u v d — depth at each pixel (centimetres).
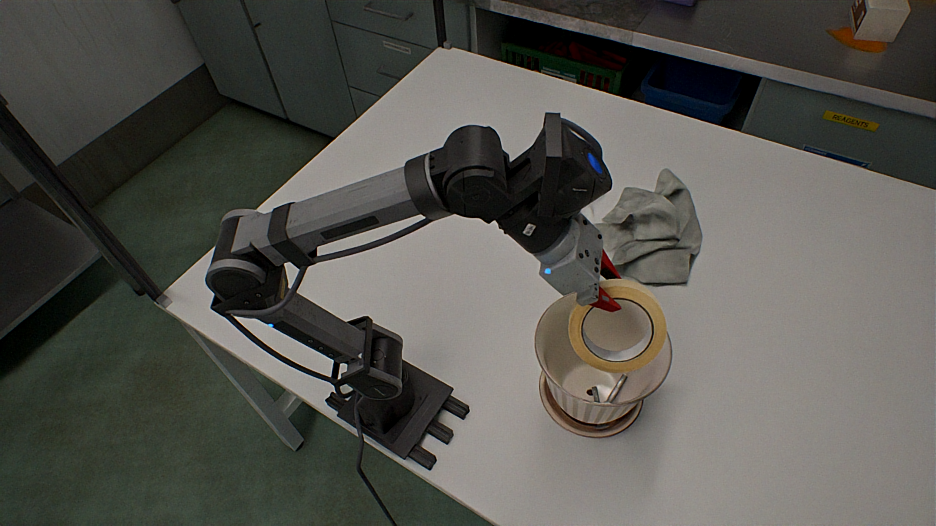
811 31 133.9
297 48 216.8
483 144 52.0
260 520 162.6
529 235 57.1
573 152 51.0
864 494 81.9
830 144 135.2
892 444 85.9
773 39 133.0
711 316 101.5
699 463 86.1
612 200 120.2
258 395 145.4
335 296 109.9
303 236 56.8
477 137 52.4
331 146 137.3
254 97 258.7
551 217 55.9
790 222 113.2
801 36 132.9
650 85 170.3
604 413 80.0
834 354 95.4
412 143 135.9
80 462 176.9
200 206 242.9
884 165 132.0
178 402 187.2
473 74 151.2
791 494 82.6
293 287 60.7
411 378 95.2
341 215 55.2
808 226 112.3
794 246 109.6
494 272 110.8
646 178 123.4
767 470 84.8
